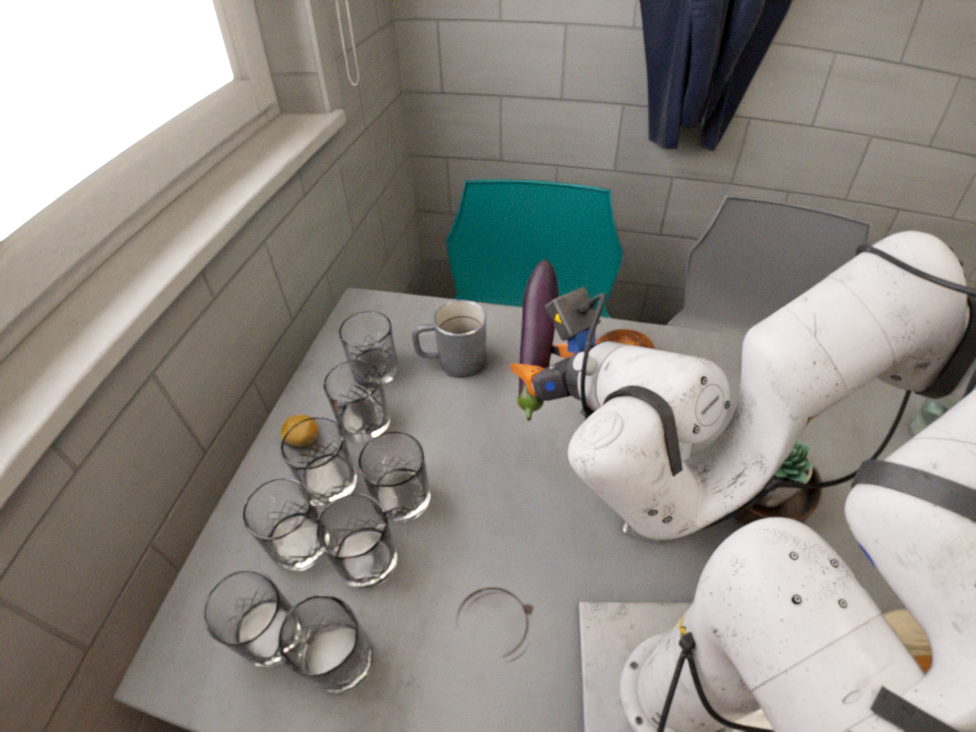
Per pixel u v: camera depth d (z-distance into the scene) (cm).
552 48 120.3
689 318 132.3
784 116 118.8
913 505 27.1
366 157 120.8
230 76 85.8
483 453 75.3
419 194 157.0
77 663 56.3
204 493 79.4
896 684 24.4
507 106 132.8
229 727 51.1
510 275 134.9
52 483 52.1
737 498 43.4
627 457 40.2
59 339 55.6
